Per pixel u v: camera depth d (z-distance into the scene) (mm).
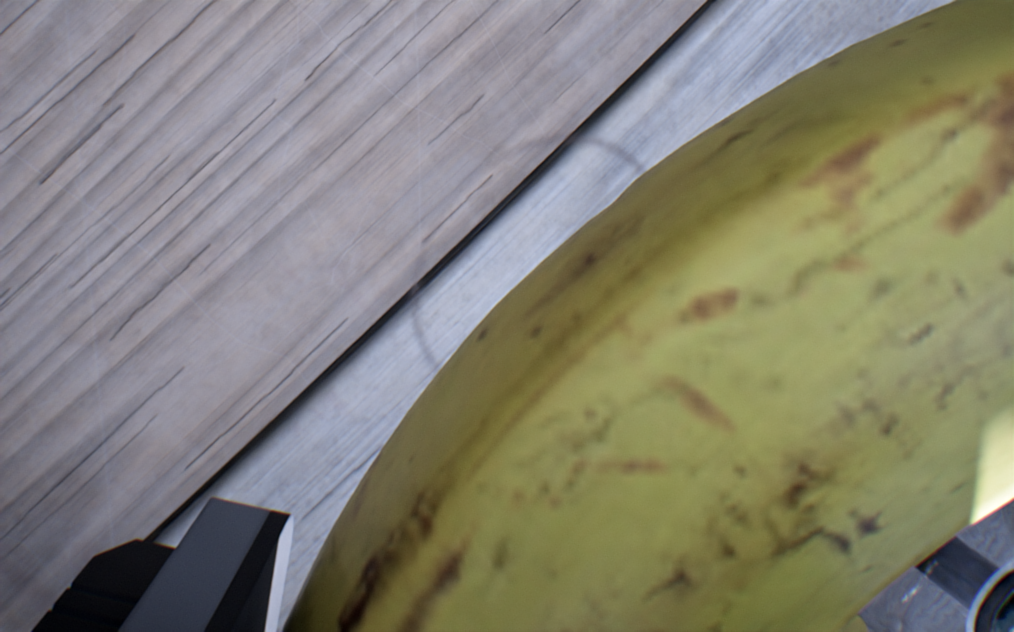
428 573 90
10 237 266
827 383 84
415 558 90
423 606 89
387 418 313
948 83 87
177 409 290
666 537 85
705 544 85
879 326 84
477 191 309
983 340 83
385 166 298
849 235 85
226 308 289
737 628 87
